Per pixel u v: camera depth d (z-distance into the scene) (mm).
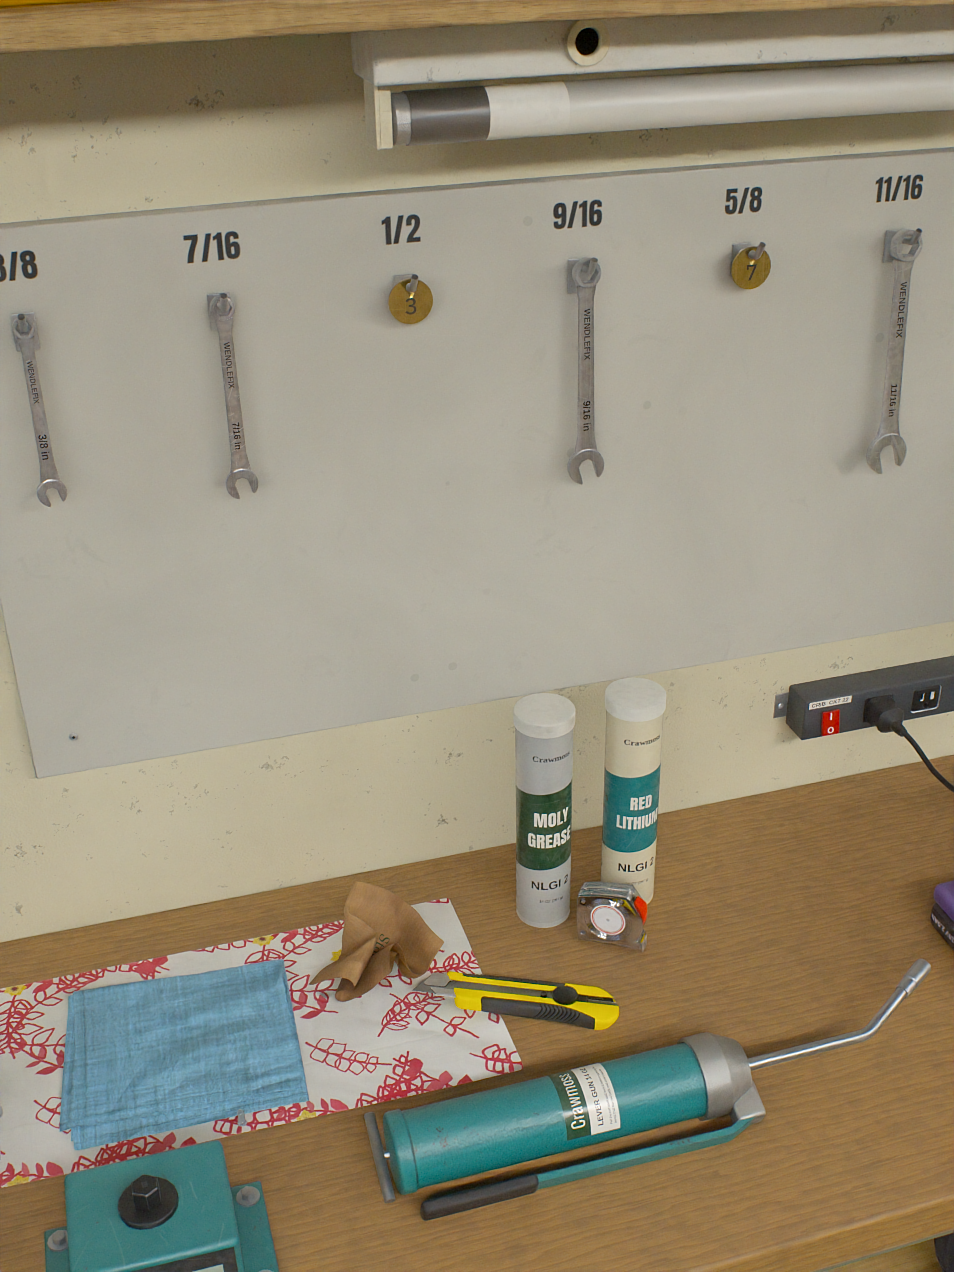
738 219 1243
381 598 1320
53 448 1166
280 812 1424
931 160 1268
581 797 1526
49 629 1240
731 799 1589
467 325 1218
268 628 1301
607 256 1225
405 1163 1093
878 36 1041
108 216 1098
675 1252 1072
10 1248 1084
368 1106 1205
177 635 1278
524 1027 1283
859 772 1626
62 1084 1227
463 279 1198
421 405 1241
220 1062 1244
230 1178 1141
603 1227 1094
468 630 1363
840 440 1382
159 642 1276
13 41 803
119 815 1372
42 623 1235
